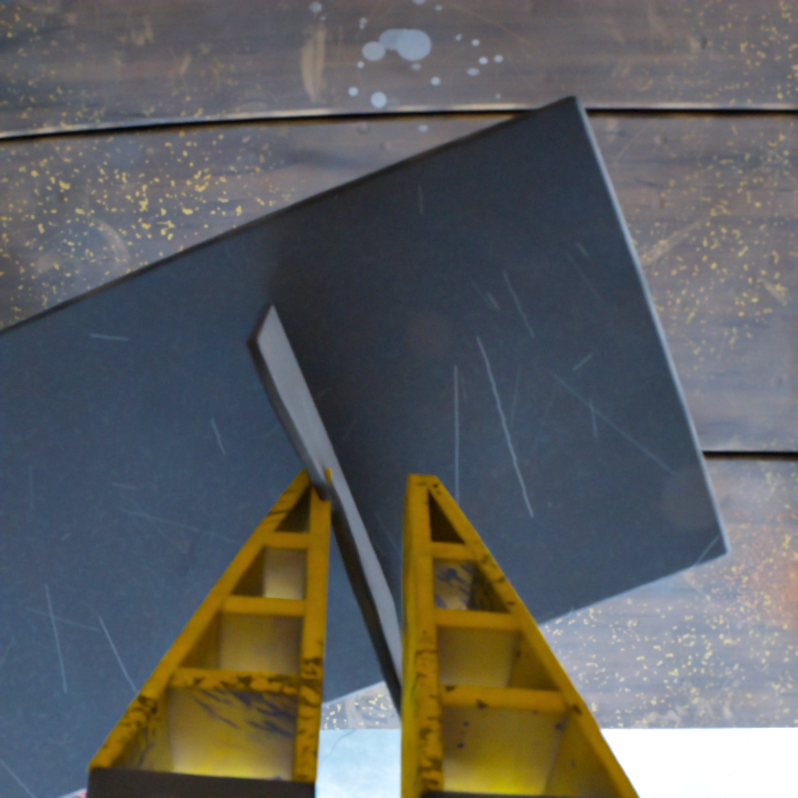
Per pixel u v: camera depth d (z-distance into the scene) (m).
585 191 0.214
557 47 0.466
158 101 0.498
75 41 0.489
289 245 0.222
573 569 0.237
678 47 0.459
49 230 0.533
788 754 0.793
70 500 0.241
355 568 0.192
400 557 0.239
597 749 0.153
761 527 0.557
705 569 0.572
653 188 0.489
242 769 0.174
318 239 0.221
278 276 0.224
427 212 0.218
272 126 0.499
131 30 0.485
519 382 0.227
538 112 0.211
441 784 0.149
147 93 0.497
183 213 0.522
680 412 0.226
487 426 0.230
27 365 0.233
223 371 0.230
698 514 0.232
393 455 0.233
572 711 0.159
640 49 0.462
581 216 0.216
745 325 0.512
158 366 0.231
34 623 0.249
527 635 0.170
